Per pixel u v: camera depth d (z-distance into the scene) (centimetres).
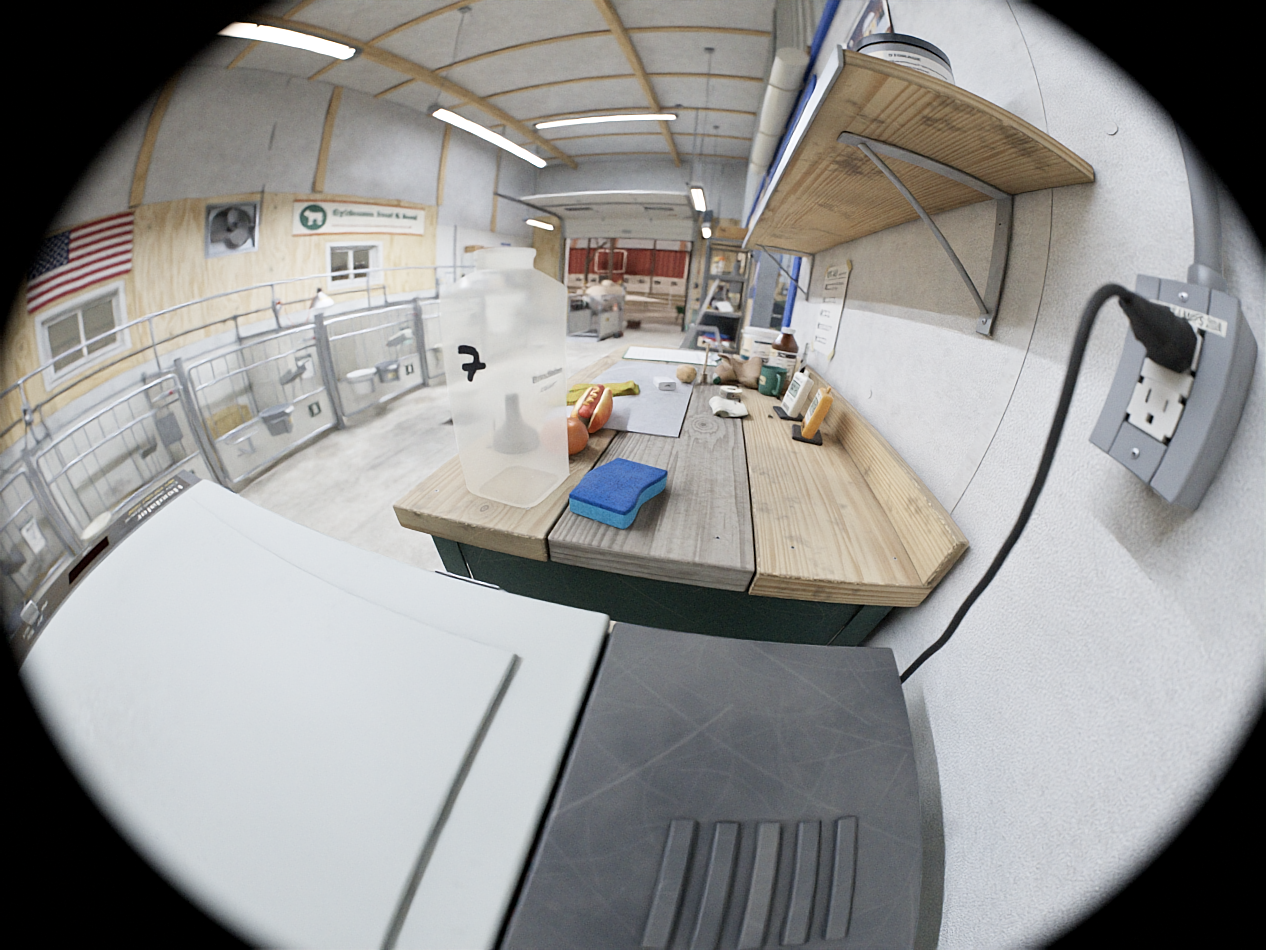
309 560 24.2
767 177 203.2
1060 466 16.8
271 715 11.1
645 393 75.0
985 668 19.4
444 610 22.9
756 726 17.3
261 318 231.5
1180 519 5.8
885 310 49.3
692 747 16.1
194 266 119.1
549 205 568.0
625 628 23.7
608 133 441.0
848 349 66.6
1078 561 13.7
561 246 749.7
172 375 88.2
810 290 98.1
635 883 8.4
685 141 468.2
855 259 60.8
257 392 247.6
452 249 506.6
